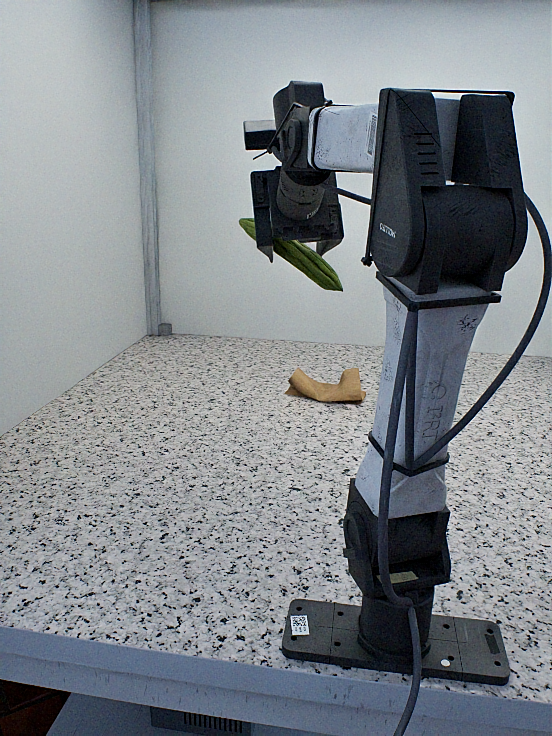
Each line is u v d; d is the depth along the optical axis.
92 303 1.247
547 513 0.768
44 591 0.607
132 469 0.863
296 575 0.642
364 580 0.497
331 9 1.294
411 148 0.381
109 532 0.711
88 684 0.577
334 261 1.461
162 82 1.398
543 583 0.633
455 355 0.432
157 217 1.499
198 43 1.359
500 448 0.952
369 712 0.531
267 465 0.883
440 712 0.506
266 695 0.544
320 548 0.689
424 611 0.506
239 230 1.476
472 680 0.505
